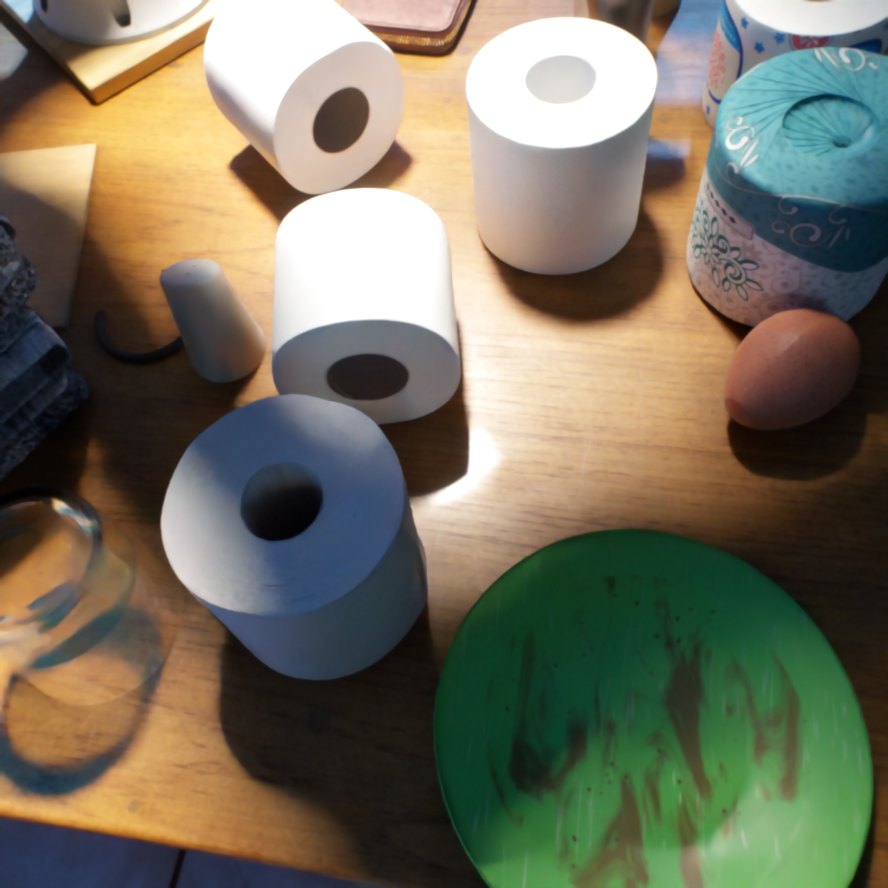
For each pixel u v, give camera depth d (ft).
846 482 1.562
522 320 1.802
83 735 1.481
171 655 1.532
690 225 1.878
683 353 1.725
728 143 1.499
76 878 3.689
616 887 1.255
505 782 1.332
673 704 1.384
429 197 1.993
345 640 1.336
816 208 1.426
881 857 1.284
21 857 3.752
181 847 1.390
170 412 1.779
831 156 1.486
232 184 2.076
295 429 1.342
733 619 1.413
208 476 1.317
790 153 1.474
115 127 2.211
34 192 2.108
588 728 1.379
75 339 1.895
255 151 2.122
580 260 1.807
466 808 1.307
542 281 1.846
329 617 1.233
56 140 2.208
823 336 1.486
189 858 3.678
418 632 1.507
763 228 1.511
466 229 1.936
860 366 1.671
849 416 1.623
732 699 1.379
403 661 1.485
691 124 2.019
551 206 1.670
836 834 1.247
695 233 1.718
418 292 1.481
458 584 1.541
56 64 2.351
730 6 1.781
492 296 1.840
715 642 1.417
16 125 2.249
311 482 1.353
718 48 1.875
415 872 1.330
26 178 2.134
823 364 1.477
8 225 1.587
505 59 1.671
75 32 2.286
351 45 1.776
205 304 1.626
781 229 1.491
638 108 1.575
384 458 1.302
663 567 1.459
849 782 1.276
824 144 1.507
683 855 1.281
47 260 1.998
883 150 1.456
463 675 1.402
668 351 1.730
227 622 1.296
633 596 1.457
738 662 1.398
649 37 2.174
